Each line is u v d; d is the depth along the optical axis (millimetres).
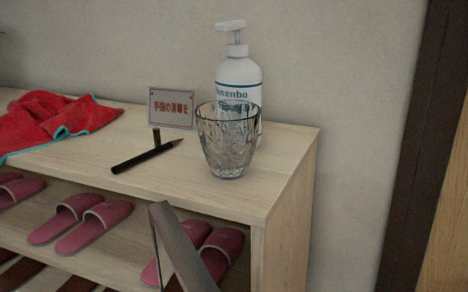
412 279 726
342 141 683
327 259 807
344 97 648
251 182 503
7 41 944
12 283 890
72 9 817
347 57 619
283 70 674
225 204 455
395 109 621
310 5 610
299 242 684
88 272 660
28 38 909
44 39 888
